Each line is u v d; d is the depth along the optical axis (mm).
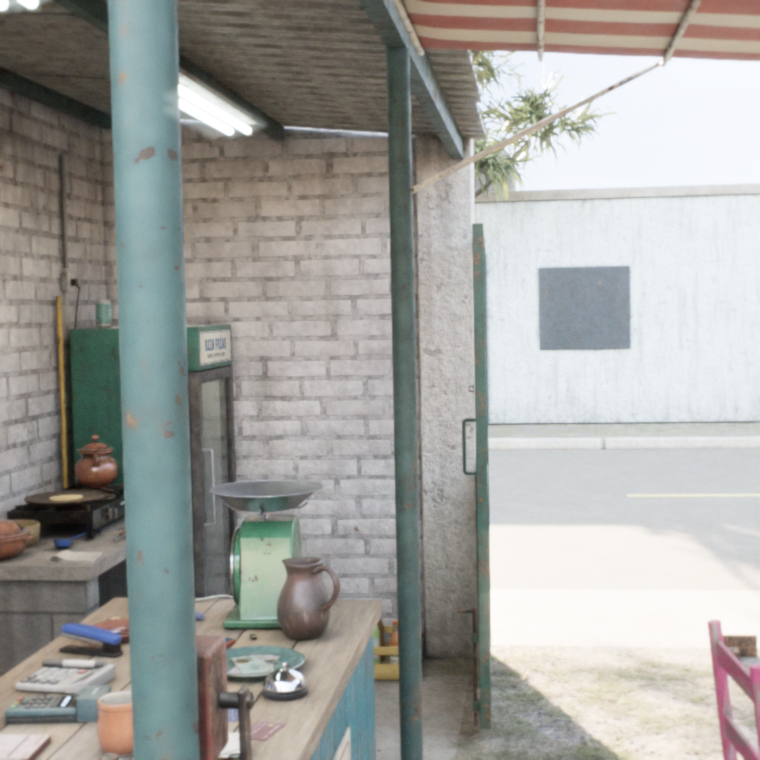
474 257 4420
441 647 5648
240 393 5750
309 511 5740
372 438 5683
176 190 1076
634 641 5874
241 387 5745
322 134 5626
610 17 2589
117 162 1068
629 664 5501
